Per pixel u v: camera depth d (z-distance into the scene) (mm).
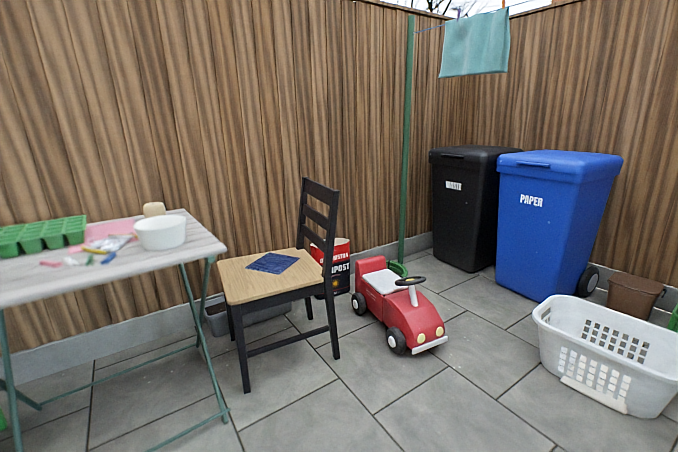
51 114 1272
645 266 1913
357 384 1394
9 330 1362
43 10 1189
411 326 1488
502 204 1991
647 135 1800
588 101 1995
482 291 2112
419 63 2242
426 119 2412
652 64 1736
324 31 1811
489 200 2166
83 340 1516
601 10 1871
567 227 1709
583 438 1146
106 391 1379
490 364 1493
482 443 1134
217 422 1229
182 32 1444
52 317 1430
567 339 1320
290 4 1673
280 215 1937
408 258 2621
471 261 2294
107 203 1445
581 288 1963
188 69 1492
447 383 1391
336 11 1820
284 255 1599
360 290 1893
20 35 1173
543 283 1886
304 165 1941
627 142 1878
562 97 2109
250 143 1729
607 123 1938
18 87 1200
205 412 1272
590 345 1239
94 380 1439
